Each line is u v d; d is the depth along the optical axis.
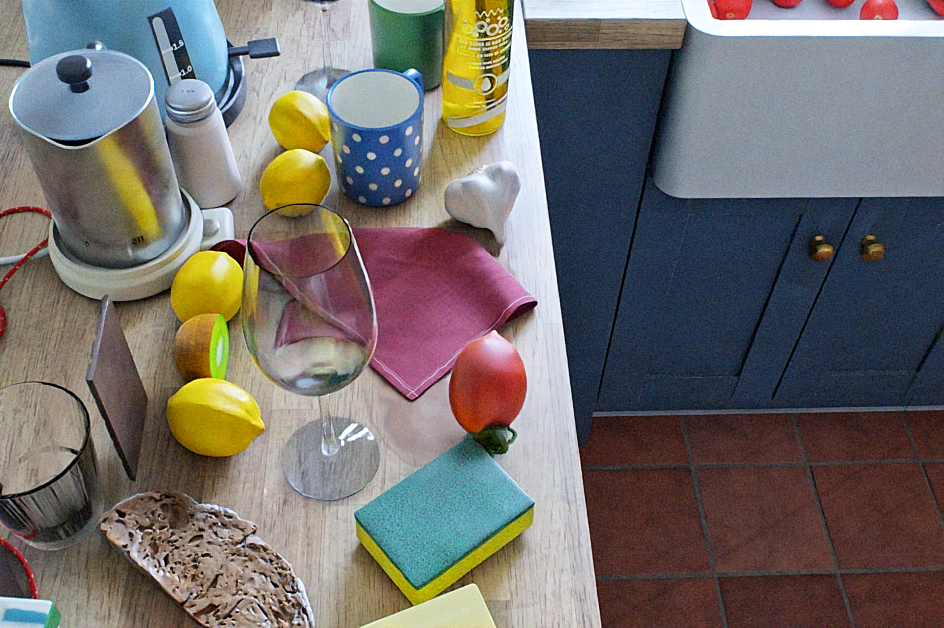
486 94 0.930
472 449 0.710
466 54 0.896
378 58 0.990
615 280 1.485
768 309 1.552
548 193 1.346
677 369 1.673
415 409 0.767
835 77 1.157
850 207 1.391
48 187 0.752
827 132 1.221
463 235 0.857
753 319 1.582
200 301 0.773
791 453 1.831
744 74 1.148
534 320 0.827
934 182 1.294
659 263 1.461
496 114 0.955
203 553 0.672
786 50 1.125
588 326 1.564
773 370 1.674
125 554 0.671
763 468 1.809
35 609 0.586
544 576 0.685
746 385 1.703
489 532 0.667
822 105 1.188
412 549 0.657
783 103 1.183
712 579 1.670
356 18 1.086
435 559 0.653
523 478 0.733
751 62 1.135
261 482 0.723
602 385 1.685
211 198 0.882
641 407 1.855
